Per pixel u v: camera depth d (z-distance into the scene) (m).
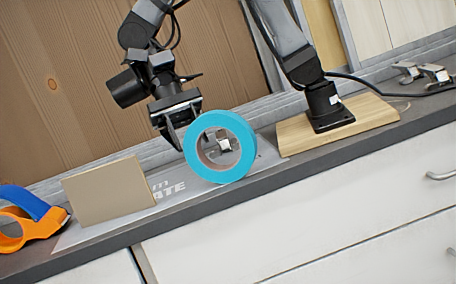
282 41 0.885
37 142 1.278
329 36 1.209
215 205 0.808
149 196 0.861
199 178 0.934
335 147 0.819
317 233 0.849
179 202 0.837
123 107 0.936
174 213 0.803
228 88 1.302
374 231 0.860
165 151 1.147
